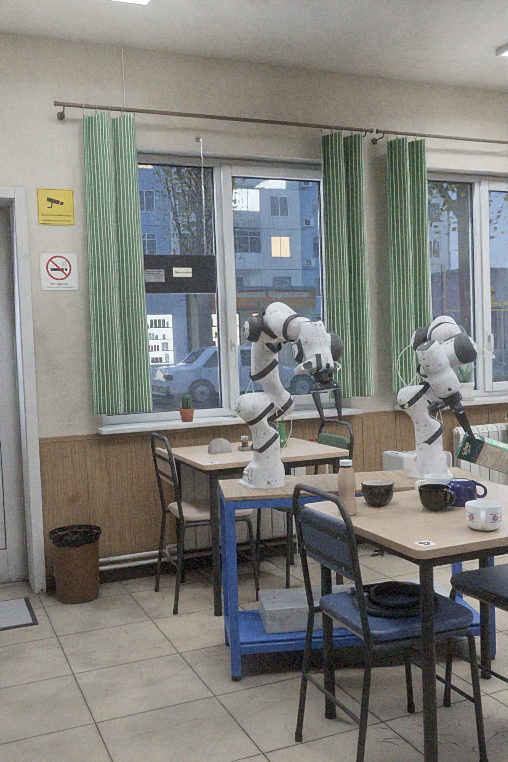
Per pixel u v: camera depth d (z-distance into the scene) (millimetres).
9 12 3775
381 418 4979
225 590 3314
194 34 4123
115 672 3108
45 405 4152
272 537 4650
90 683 3014
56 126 4128
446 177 5274
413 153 4906
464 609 2340
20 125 4056
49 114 4112
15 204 4045
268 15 3919
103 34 4079
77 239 4190
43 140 4104
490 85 5143
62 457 4191
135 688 2955
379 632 2194
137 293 4180
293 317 2802
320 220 4922
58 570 3976
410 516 2422
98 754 2482
